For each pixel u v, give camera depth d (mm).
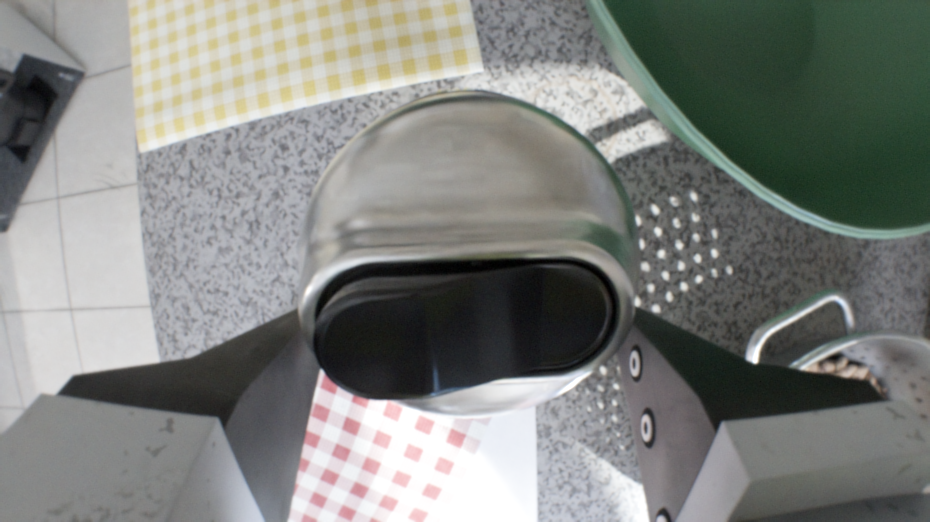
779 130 265
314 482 317
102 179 1217
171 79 291
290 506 91
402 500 316
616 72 288
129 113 1192
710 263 301
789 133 263
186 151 300
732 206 296
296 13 285
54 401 65
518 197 89
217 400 72
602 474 321
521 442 319
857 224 177
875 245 296
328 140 297
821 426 61
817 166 247
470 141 88
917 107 228
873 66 249
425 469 313
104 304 1265
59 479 52
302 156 299
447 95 94
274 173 301
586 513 326
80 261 1250
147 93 292
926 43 229
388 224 87
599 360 88
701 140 171
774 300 303
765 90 280
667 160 294
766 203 295
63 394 70
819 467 54
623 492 323
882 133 238
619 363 116
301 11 285
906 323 303
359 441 312
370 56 287
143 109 293
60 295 1267
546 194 89
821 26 270
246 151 299
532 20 285
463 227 86
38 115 1130
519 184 88
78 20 1156
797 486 56
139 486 53
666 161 294
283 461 90
